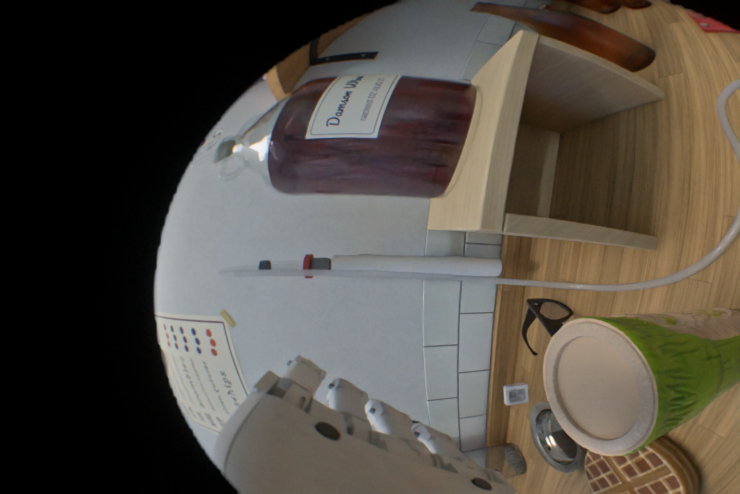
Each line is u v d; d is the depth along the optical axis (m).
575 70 0.212
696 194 0.242
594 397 0.121
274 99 0.205
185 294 0.223
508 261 0.521
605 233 0.254
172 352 0.181
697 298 0.252
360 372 0.465
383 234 0.423
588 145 0.377
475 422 0.617
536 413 0.486
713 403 0.226
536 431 0.490
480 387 0.593
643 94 0.243
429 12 0.232
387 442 0.055
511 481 0.659
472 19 0.295
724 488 0.183
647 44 0.221
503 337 0.565
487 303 0.543
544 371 0.154
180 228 0.175
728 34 0.091
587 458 0.330
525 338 0.489
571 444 0.420
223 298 0.291
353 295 0.426
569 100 0.296
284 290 0.360
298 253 0.358
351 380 0.459
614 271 0.353
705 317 0.149
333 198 0.362
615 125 0.323
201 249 0.237
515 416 0.612
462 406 0.586
